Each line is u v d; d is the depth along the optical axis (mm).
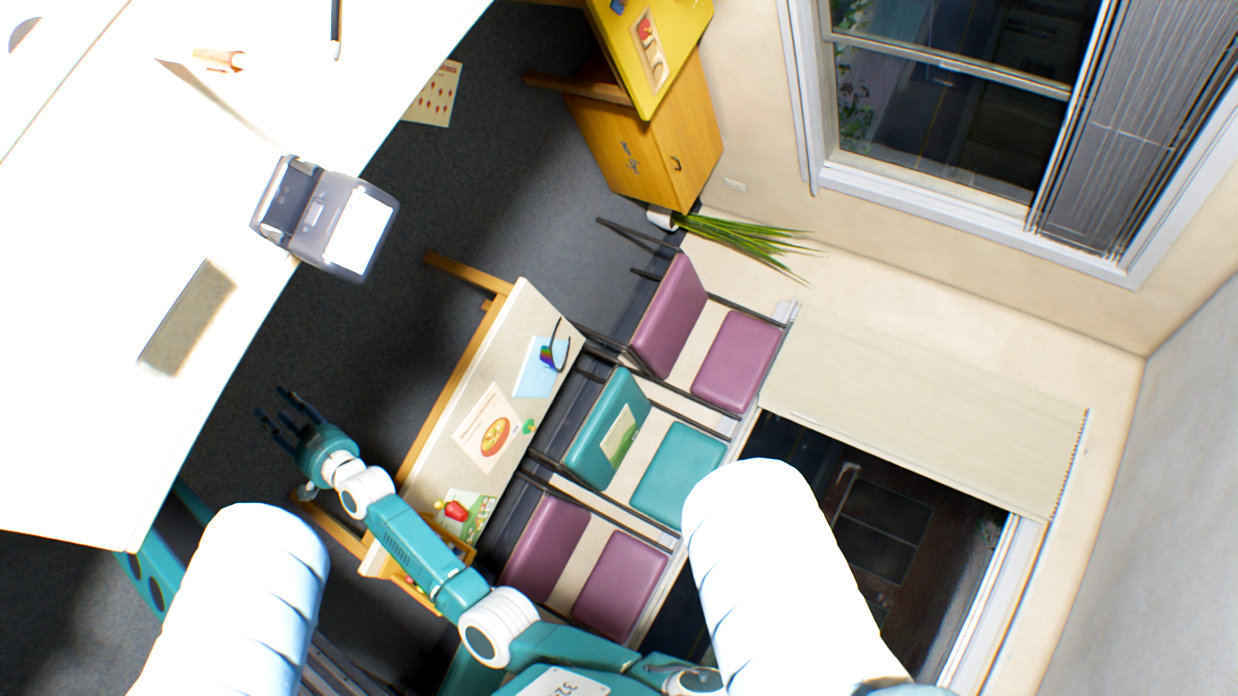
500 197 2307
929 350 2753
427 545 965
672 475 2834
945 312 2928
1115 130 1687
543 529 2449
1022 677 2218
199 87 380
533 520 2444
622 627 2639
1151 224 1887
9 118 285
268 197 401
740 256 3353
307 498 1069
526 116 2265
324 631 2228
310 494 1069
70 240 337
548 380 2178
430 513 1869
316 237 412
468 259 2280
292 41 427
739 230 3059
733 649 58
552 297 2816
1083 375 2616
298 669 60
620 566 2732
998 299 2836
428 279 2144
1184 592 1420
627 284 3352
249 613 57
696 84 2432
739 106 2599
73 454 376
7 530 1144
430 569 936
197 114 386
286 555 66
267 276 484
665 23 1880
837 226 3038
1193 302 2060
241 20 386
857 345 2856
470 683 2376
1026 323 2789
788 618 56
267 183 453
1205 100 1459
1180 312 2151
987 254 2590
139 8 324
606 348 3354
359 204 411
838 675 50
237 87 405
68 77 306
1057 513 2328
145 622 1527
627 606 2668
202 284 435
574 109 2431
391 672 2696
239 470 1710
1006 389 2585
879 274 3098
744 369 2948
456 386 1876
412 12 508
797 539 63
